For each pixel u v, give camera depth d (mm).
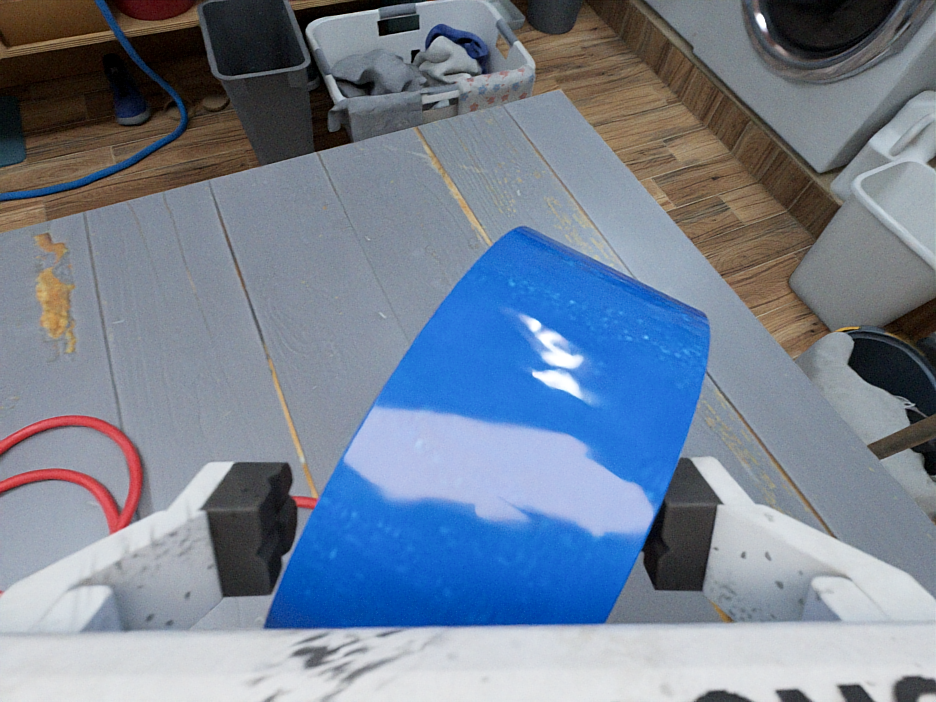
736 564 85
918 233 1463
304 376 413
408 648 51
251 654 51
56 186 1625
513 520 83
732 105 1894
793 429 422
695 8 1946
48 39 1457
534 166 549
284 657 50
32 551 339
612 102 2065
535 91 2064
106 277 444
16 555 337
